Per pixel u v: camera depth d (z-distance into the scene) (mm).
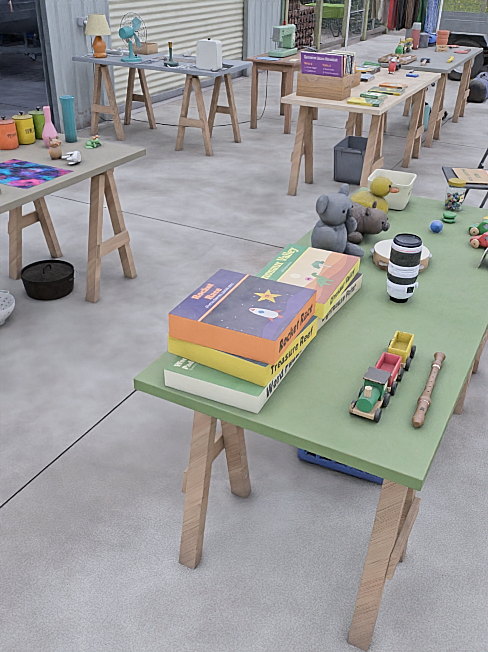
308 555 2139
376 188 2615
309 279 1974
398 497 1682
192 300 1673
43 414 2746
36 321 3413
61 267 3708
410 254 1961
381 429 1523
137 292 3718
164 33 7950
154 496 2353
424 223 2668
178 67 5853
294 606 1973
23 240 4327
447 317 1992
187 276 3909
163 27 7901
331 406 1596
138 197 5098
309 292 1724
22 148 3507
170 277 3892
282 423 1535
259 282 1769
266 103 8205
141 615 1936
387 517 1711
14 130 3458
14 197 2840
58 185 3024
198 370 1627
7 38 10278
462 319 1983
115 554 2127
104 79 6303
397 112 7905
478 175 4235
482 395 2925
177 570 2078
